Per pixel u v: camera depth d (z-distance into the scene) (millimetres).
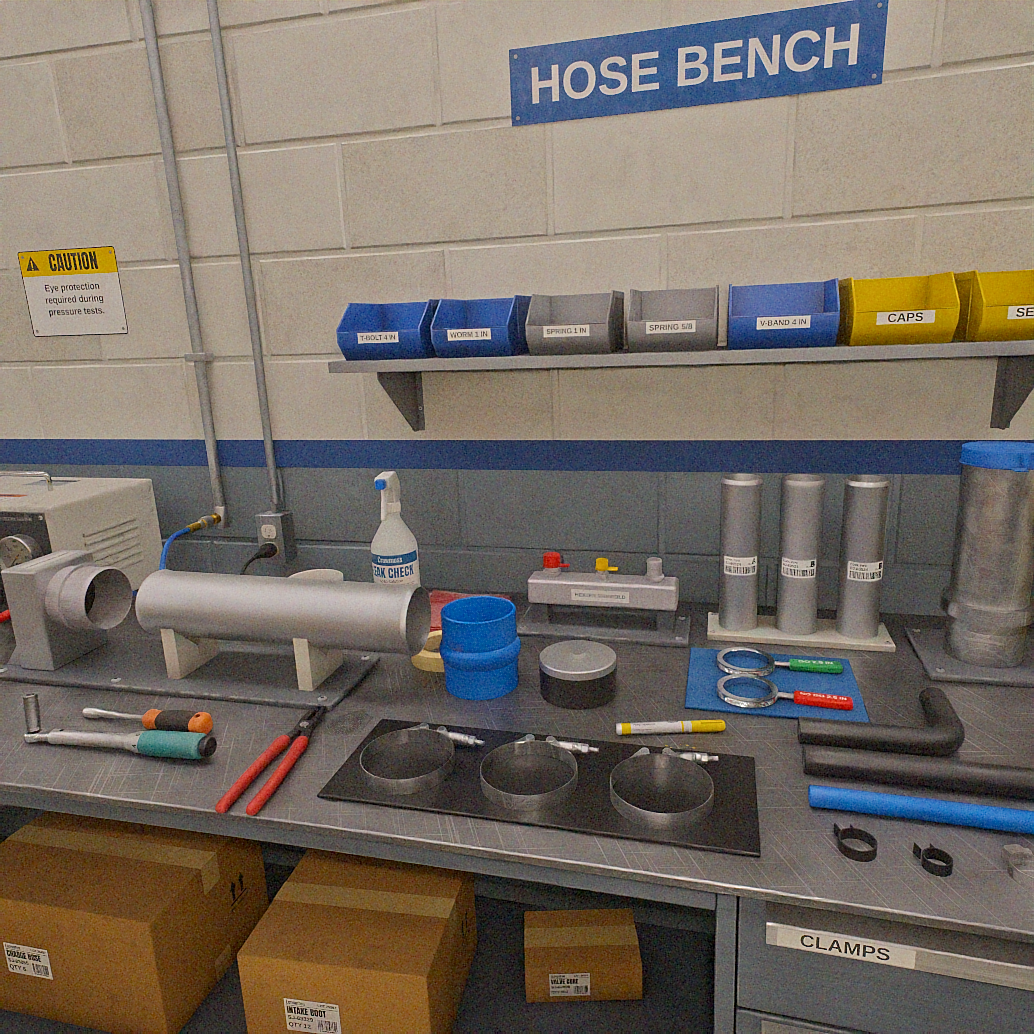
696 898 803
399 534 1433
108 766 987
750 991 808
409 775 928
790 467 1379
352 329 1376
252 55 1444
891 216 1248
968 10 1156
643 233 1349
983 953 705
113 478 1674
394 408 1546
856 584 1225
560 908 1744
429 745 992
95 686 1201
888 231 1250
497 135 1367
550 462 1491
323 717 1085
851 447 1345
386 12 1368
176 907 1405
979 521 1103
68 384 1733
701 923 1660
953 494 1322
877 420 1324
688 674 1159
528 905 1690
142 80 1511
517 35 1319
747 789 876
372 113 1413
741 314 1323
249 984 1326
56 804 1012
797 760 937
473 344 1275
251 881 1627
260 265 1547
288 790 917
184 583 1184
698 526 1448
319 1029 1321
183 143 1522
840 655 1215
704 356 1178
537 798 849
